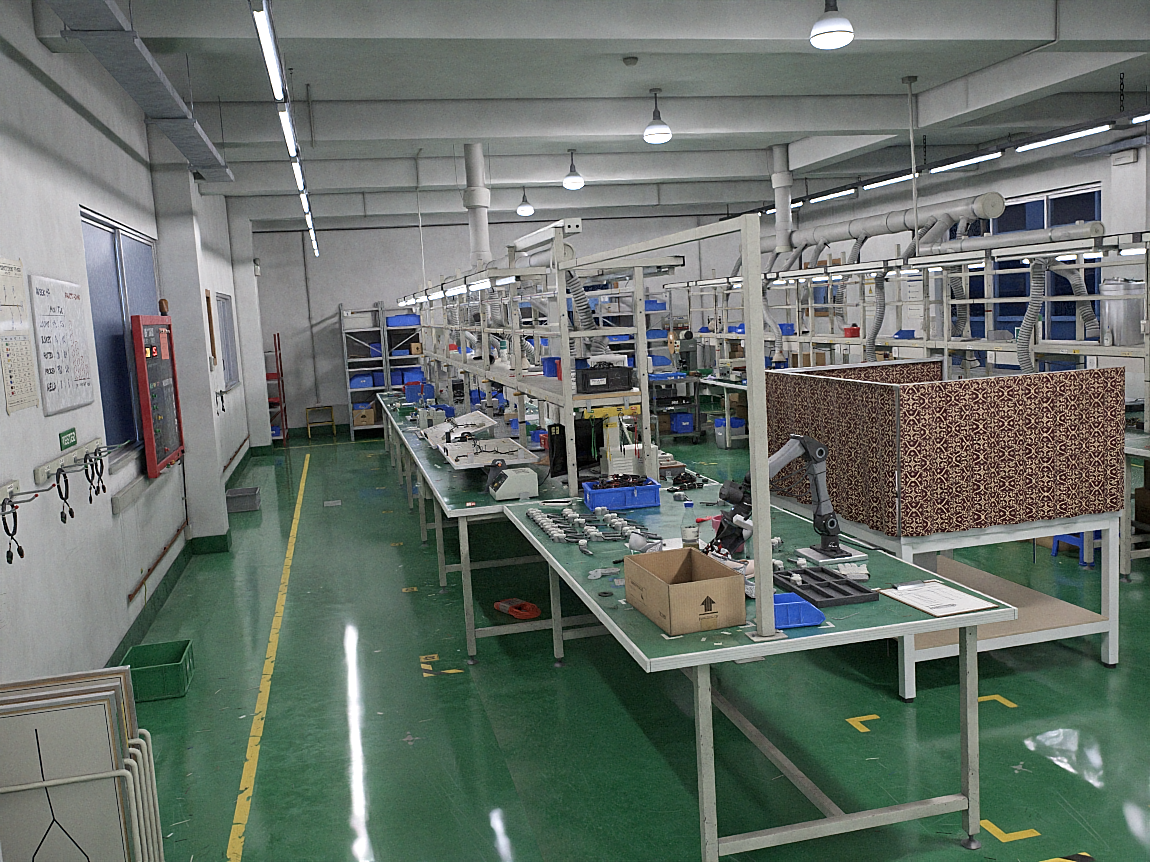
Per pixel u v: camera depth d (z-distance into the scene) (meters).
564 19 5.366
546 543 4.231
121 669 3.109
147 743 3.218
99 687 2.957
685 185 14.919
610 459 5.228
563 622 5.285
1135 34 6.175
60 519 4.515
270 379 15.029
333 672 5.190
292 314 15.821
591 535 4.225
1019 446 4.351
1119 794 3.512
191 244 7.839
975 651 3.161
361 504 9.842
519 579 6.769
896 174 11.760
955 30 5.895
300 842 3.512
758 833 3.070
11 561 3.558
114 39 4.203
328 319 15.955
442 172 11.158
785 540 4.042
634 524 4.441
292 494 10.648
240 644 5.735
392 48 5.372
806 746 4.026
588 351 16.983
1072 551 6.659
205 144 6.729
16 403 4.033
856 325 10.051
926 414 4.221
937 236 8.792
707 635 2.957
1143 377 10.003
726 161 11.903
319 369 15.998
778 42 5.726
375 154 10.722
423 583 6.810
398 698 4.784
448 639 5.608
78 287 5.145
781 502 5.411
